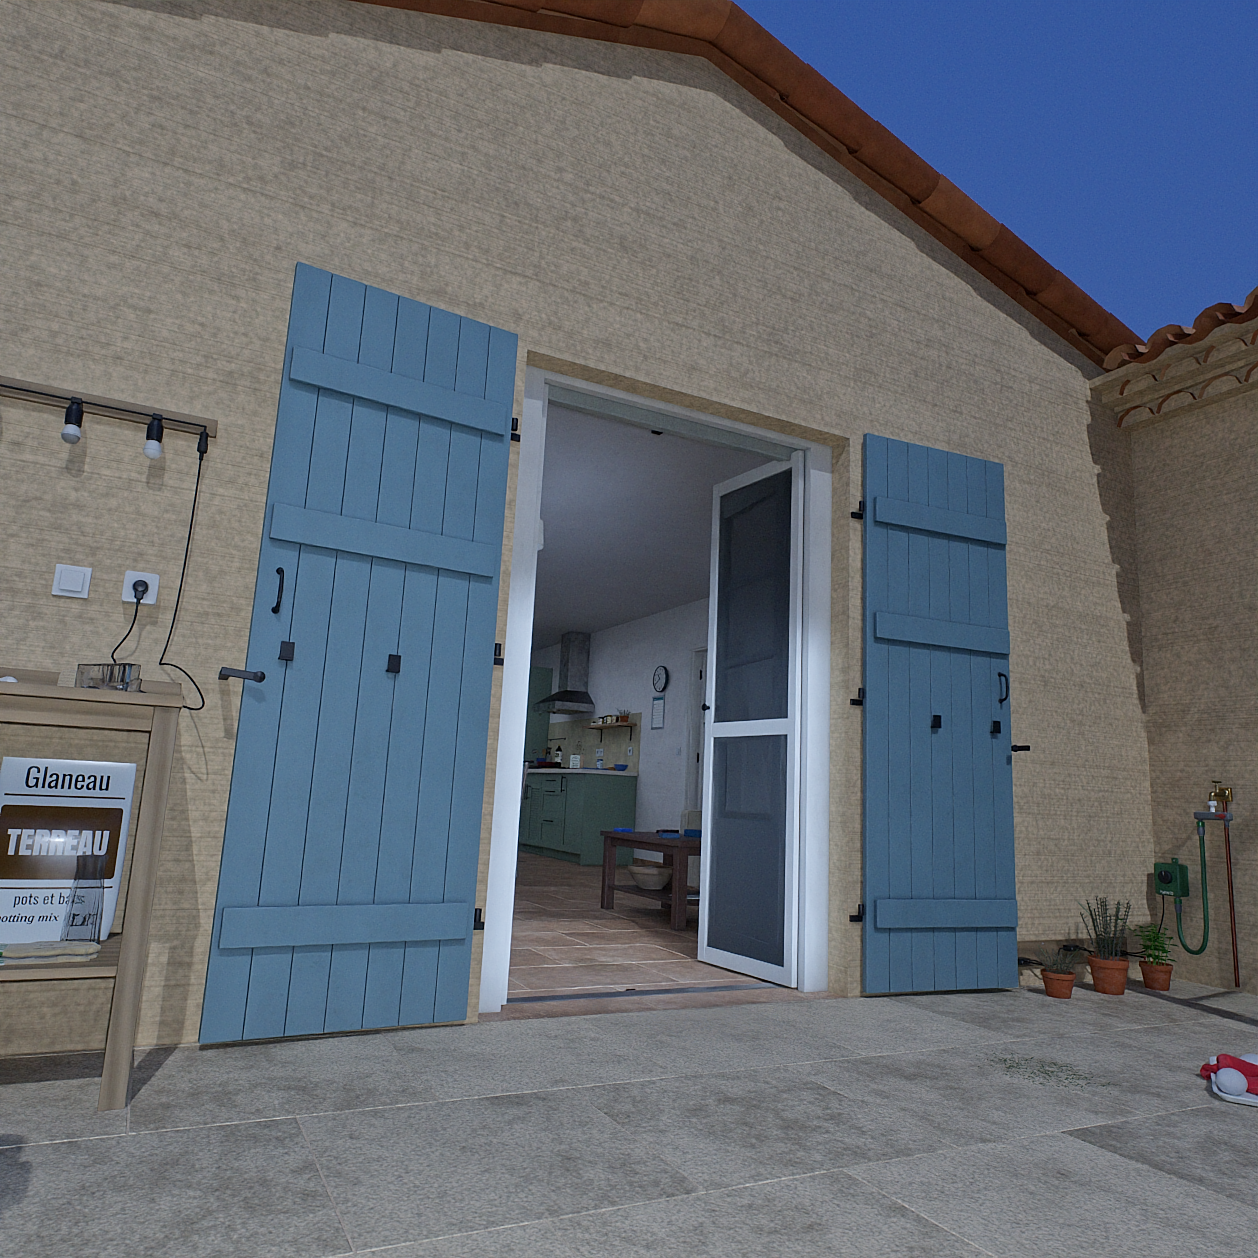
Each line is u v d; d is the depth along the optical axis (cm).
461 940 268.0
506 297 310.3
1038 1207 162.9
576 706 1021.2
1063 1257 144.9
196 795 246.2
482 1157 172.8
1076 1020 314.1
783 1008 310.2
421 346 285.9
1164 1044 286.4
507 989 318.5
